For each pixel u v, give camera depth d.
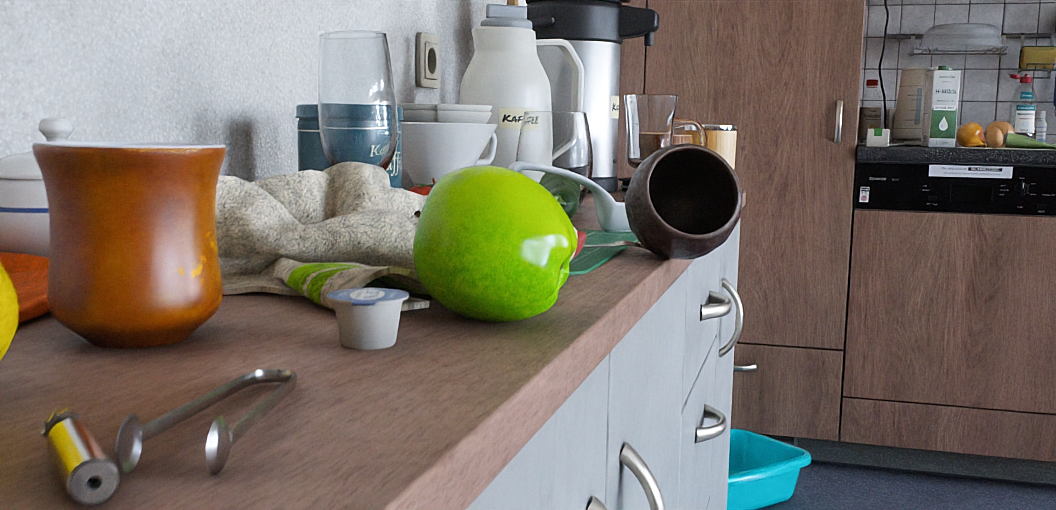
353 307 0.442
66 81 0.789
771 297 2.867
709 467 1.373
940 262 2.732
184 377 0.393
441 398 0.369
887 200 2.746
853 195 2.791
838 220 2.790
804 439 2.993
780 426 2.908
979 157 2.654
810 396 2.874
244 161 1.044
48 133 0.635
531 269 0.482
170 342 0.450
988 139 2.679
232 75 1.014
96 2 0.816
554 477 0.474
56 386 0.376
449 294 0.491
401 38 1.423
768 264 2.857
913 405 2.800
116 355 0.428
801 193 2.807
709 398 1.311
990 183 2.670
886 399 2.818
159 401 0.359
